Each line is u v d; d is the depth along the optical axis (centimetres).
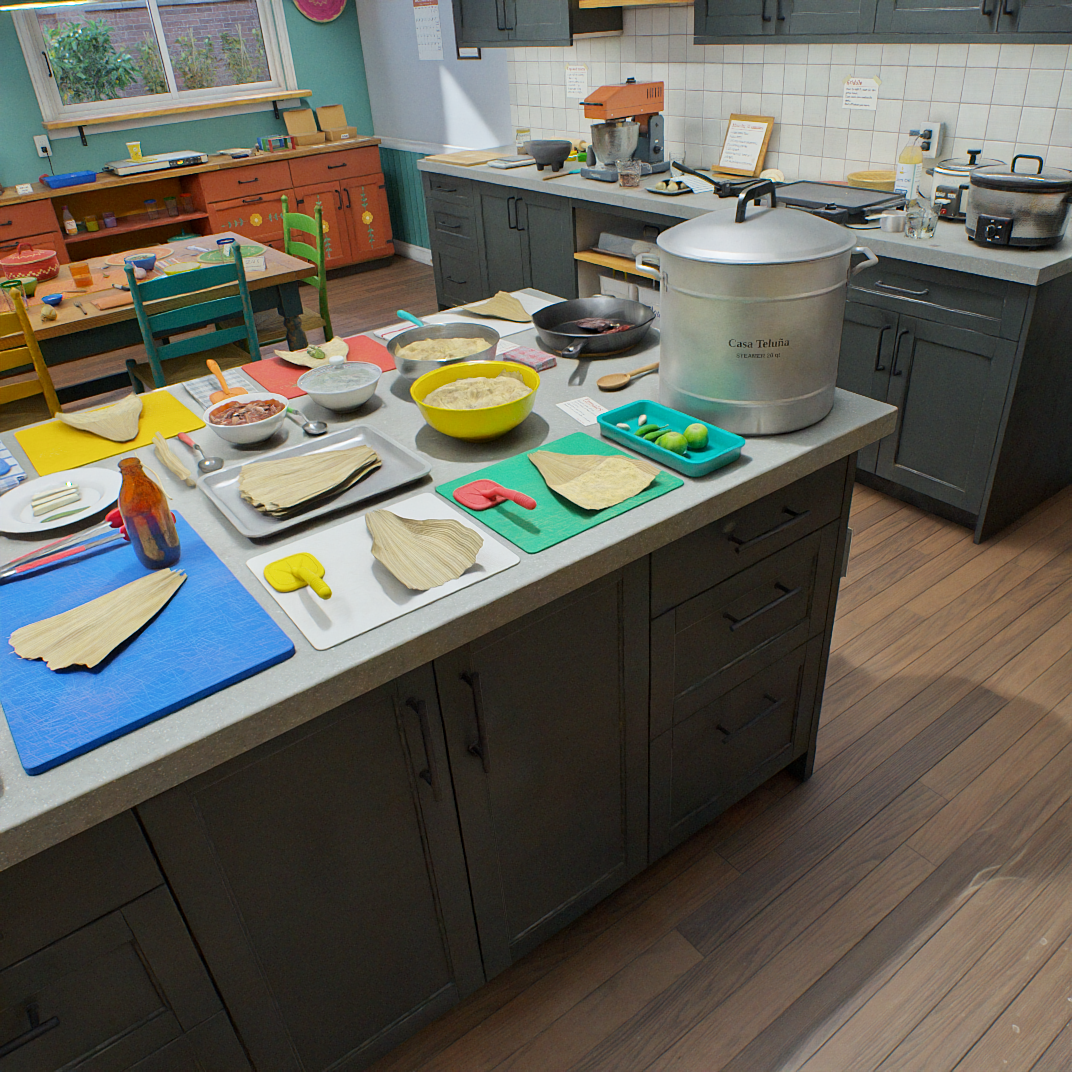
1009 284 242.6
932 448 282.4
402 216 642.1
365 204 602.6
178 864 102.7
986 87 286.5
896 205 283.9
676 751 162.8
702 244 135.6
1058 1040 148.4
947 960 162.4
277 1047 126.6
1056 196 237.9
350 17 591.9
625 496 130.1
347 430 153.3
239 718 94.8
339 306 557.5
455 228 470.9
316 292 589.9
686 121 395.1
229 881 109.5
